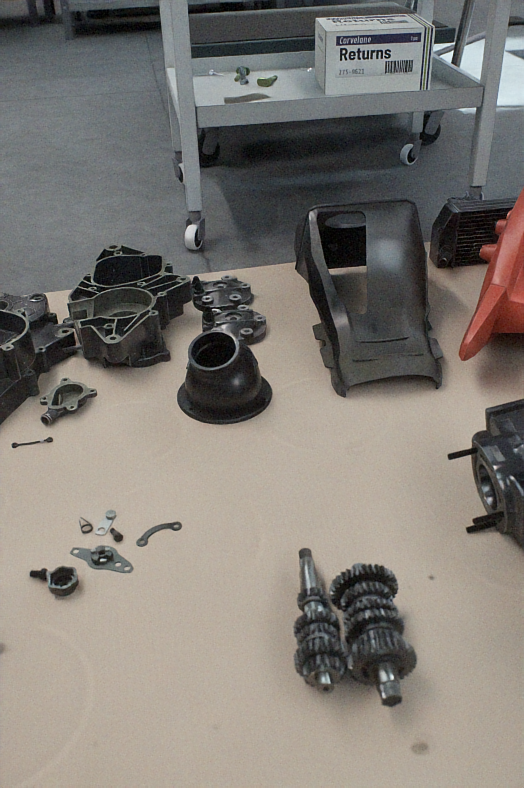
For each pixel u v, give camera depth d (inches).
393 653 27.28
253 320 49.19
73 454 40.20
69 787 25.67
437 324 49.98
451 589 32.15
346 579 29.78
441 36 74.83
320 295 46.70
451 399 43.16
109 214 68.14
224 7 160.40
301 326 50.58
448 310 51.47
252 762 26.21
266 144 83.71
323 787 25.44
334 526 35.36
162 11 65.44
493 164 76.35
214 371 40.46
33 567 33.78
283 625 30.86
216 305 52.22
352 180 73.65
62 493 37.72
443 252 55.89
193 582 32.83
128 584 32.84
